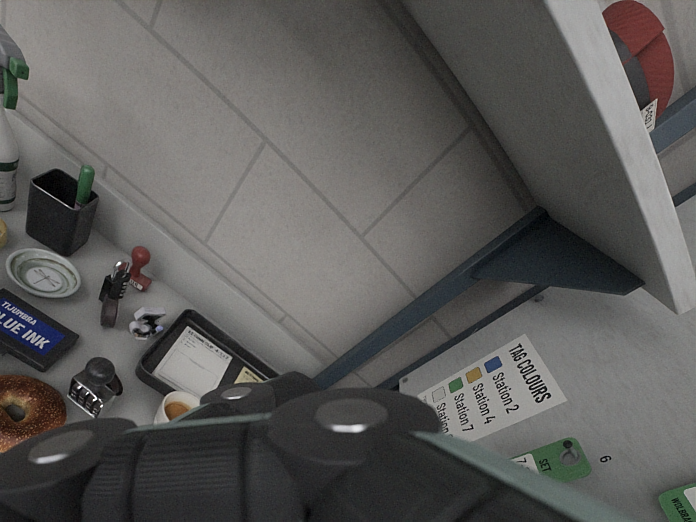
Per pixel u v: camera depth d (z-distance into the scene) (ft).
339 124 1.304
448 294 1.593
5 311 1.217
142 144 1.486
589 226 0.906
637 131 0.495
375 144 1.333
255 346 2.222
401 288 1.795
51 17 1.147
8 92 1.037
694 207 1.045
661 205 0.562
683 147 1.076
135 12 1.113
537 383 1.238
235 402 0.299
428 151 1.312
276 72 1.206
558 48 0.464
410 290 1.792
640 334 0.999
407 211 1.505
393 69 1.134
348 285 1.845
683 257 0.615
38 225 1.438
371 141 1.328
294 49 1.142
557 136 0.701
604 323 1.133
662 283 0.682
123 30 1.161
